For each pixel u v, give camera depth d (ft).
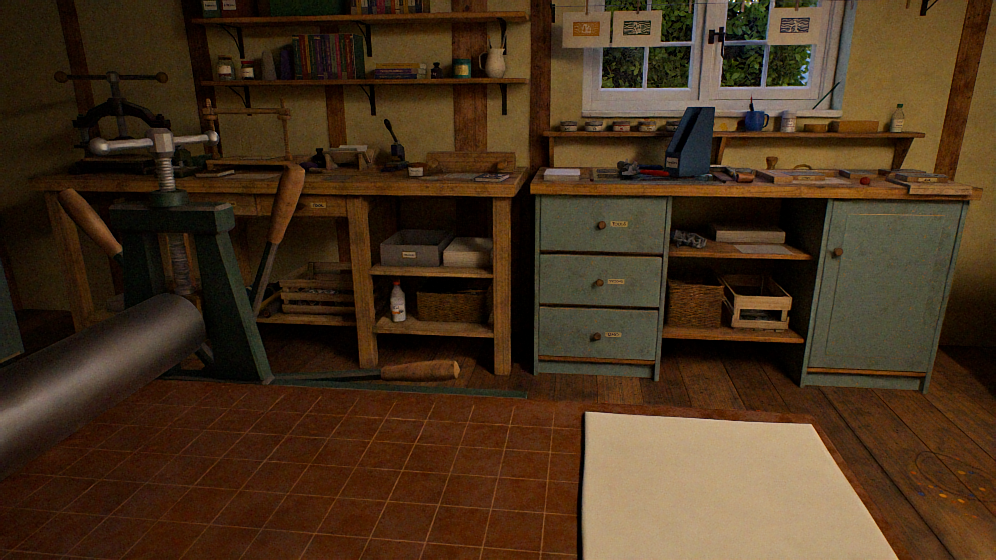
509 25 9.654
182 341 2.535
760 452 2.168
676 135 8.654
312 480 2.047
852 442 7.451
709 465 2.094
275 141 10.673
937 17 8.907
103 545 1.755
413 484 2.023
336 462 2.147
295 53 9.640
